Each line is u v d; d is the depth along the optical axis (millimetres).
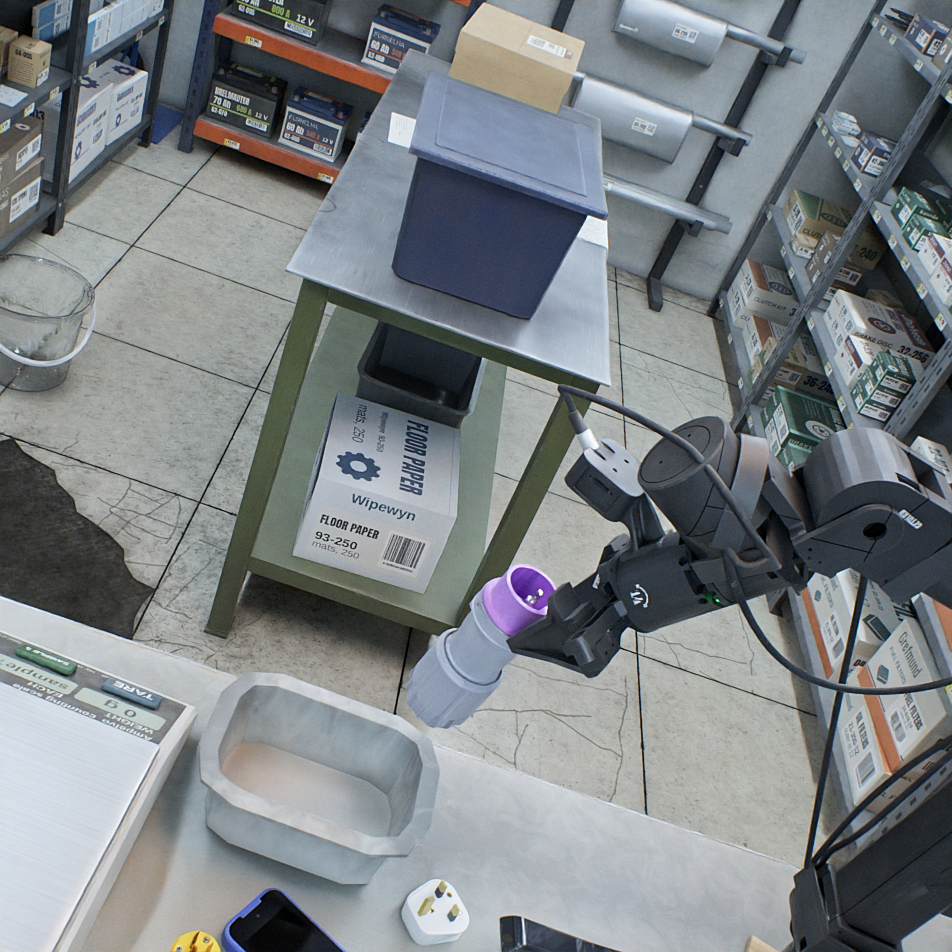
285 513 2416
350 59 4148
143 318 3328
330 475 2193
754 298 4304
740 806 2487
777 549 642
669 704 2684
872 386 3025
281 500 2447
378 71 4137
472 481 2737
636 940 948
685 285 4832
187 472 2817
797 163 4319
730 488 629
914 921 809
